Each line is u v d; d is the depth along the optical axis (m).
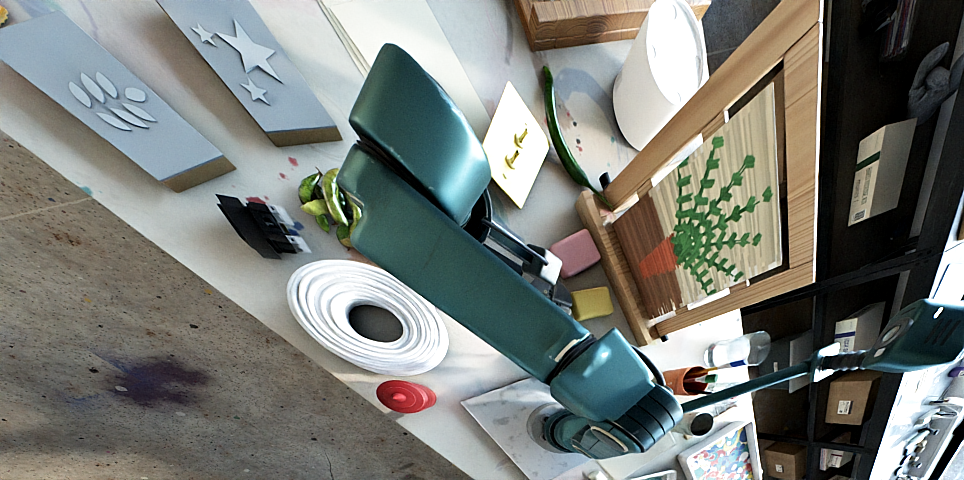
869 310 1.280
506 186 0.372
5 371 0.644
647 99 0.361
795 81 0.269
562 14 0.315
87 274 0.632
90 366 0.692
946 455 1.959
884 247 1.231
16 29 0.210
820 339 1.347
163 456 0.821
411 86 0.100
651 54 0.331
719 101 0.301
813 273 0.381
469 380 0.483
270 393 0.859
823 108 1.007
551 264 0.218
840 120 0.855
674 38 0.333
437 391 0.469
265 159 0.293
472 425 0.522
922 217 1.223
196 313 0.725
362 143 0.110
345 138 0.309
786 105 0.282
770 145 0.307
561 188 0.413
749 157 0.321
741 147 0.318
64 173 0.251
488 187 0.378
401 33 0.292
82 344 0.672
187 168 0.266
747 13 0.933
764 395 2.008
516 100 0.335
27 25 0.211
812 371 0.416
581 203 0.417
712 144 0.327
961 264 0.966
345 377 0.407
